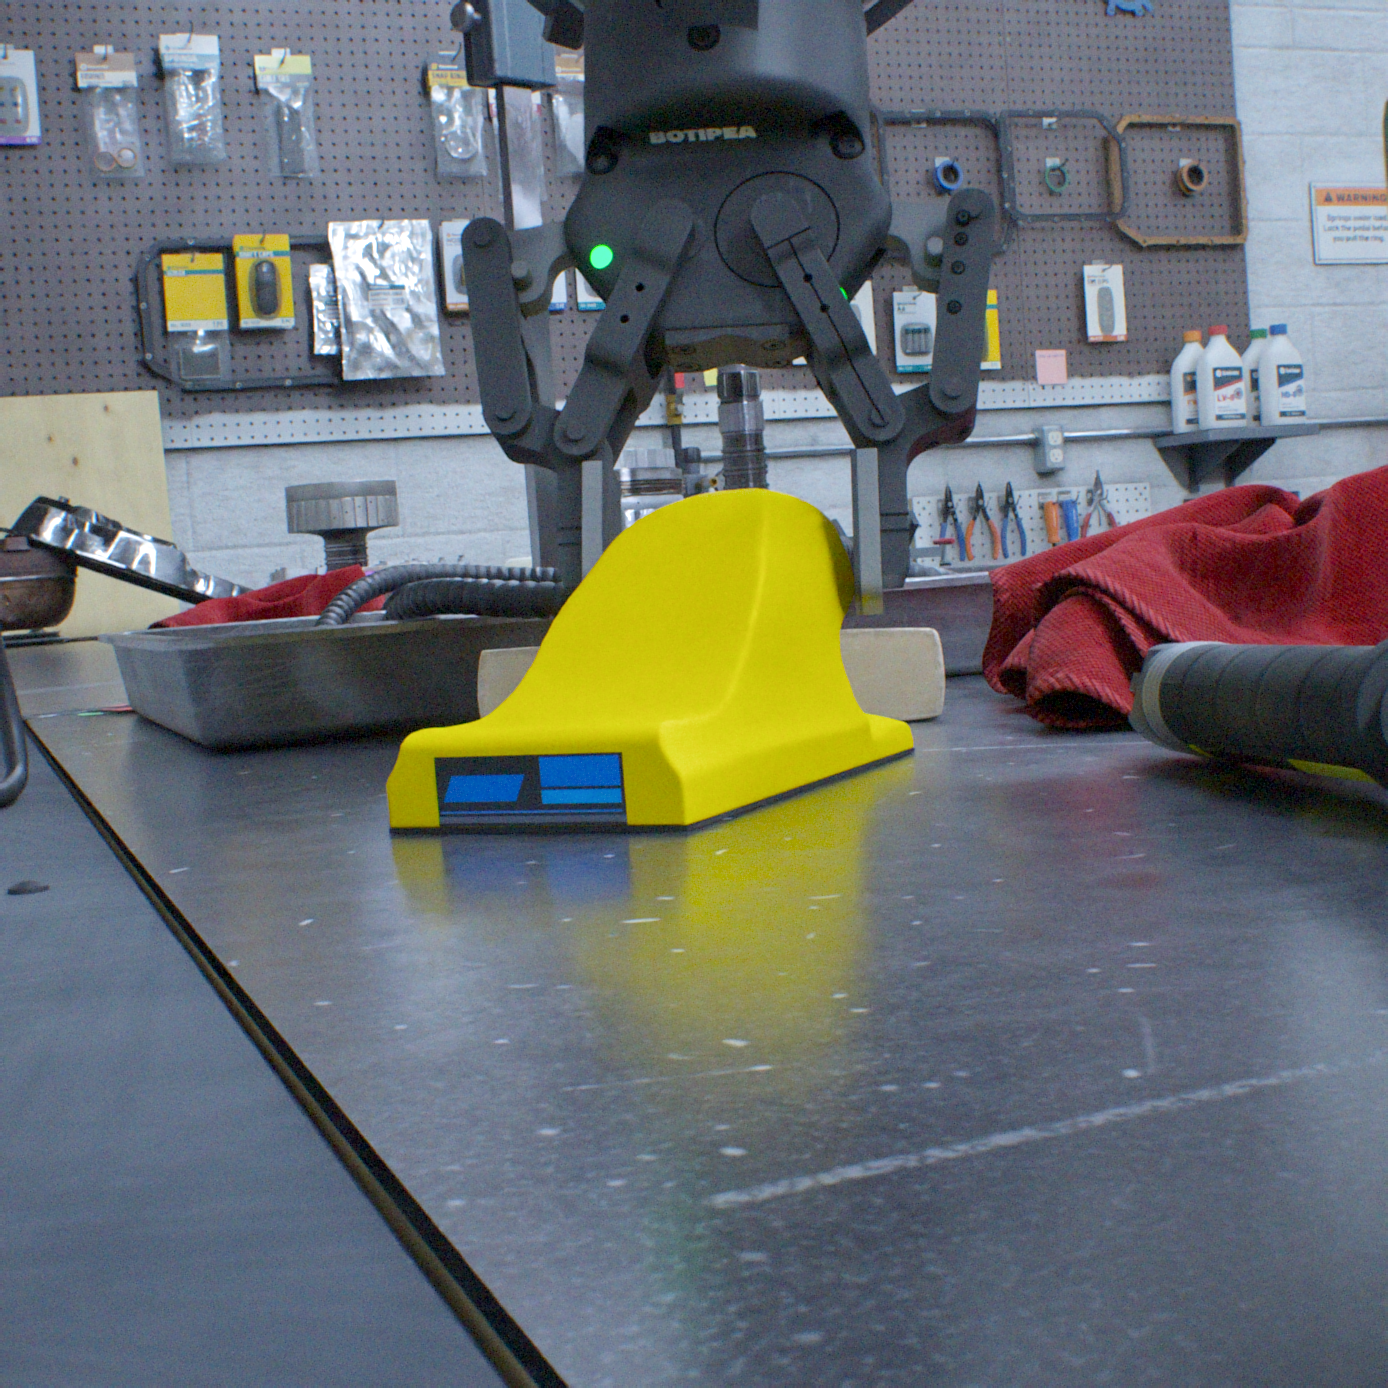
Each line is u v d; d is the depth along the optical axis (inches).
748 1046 8.23
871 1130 6.90
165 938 12.65
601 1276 5.66
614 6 19.51
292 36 148.54
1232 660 15.17
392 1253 6.34
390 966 10.55
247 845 16.15
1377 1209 5.72
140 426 144.47
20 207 141.76
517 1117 7.41
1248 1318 5.00
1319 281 184.27
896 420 18.89
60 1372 5.53
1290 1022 7.93
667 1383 4.88
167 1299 6.06
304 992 10.03
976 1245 5.69
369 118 151.65
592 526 19.03
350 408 150.78
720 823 15.33
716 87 18.83
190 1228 6.74
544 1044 8.53
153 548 114.65
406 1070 8.25
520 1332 5.59
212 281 145.50
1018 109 171.31
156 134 145.10
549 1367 5.33
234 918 12.51
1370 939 9.36
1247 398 176.52
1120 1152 6.44
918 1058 7.83
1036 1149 6.54
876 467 18.85
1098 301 173.71
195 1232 6.69
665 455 88.77
